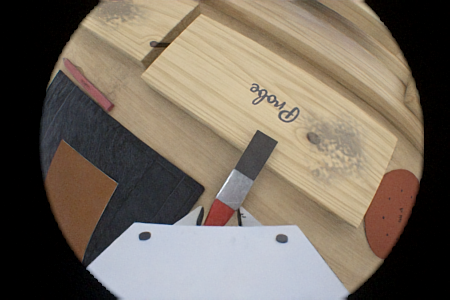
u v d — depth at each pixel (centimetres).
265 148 16.3
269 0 21.6
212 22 20.8
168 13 21.3
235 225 18.5
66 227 17.8
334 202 16.3
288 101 18.4
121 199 18.7
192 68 19.4
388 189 18.7
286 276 5.6
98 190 18.8
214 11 24.5
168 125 20.9
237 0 21.6
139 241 7.4
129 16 21.5
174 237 8.0
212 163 19.9
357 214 15.9
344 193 16.4
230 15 23.9
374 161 17.0
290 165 17.1
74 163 19.4
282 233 8.5
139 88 22.0
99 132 20.3
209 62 19.5
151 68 19.5
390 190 18.7
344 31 20.5
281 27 20.5
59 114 21.0
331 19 20.9
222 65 19.4
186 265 6.1
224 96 18.6
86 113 20.9
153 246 7.2
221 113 18.2
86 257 17.2
